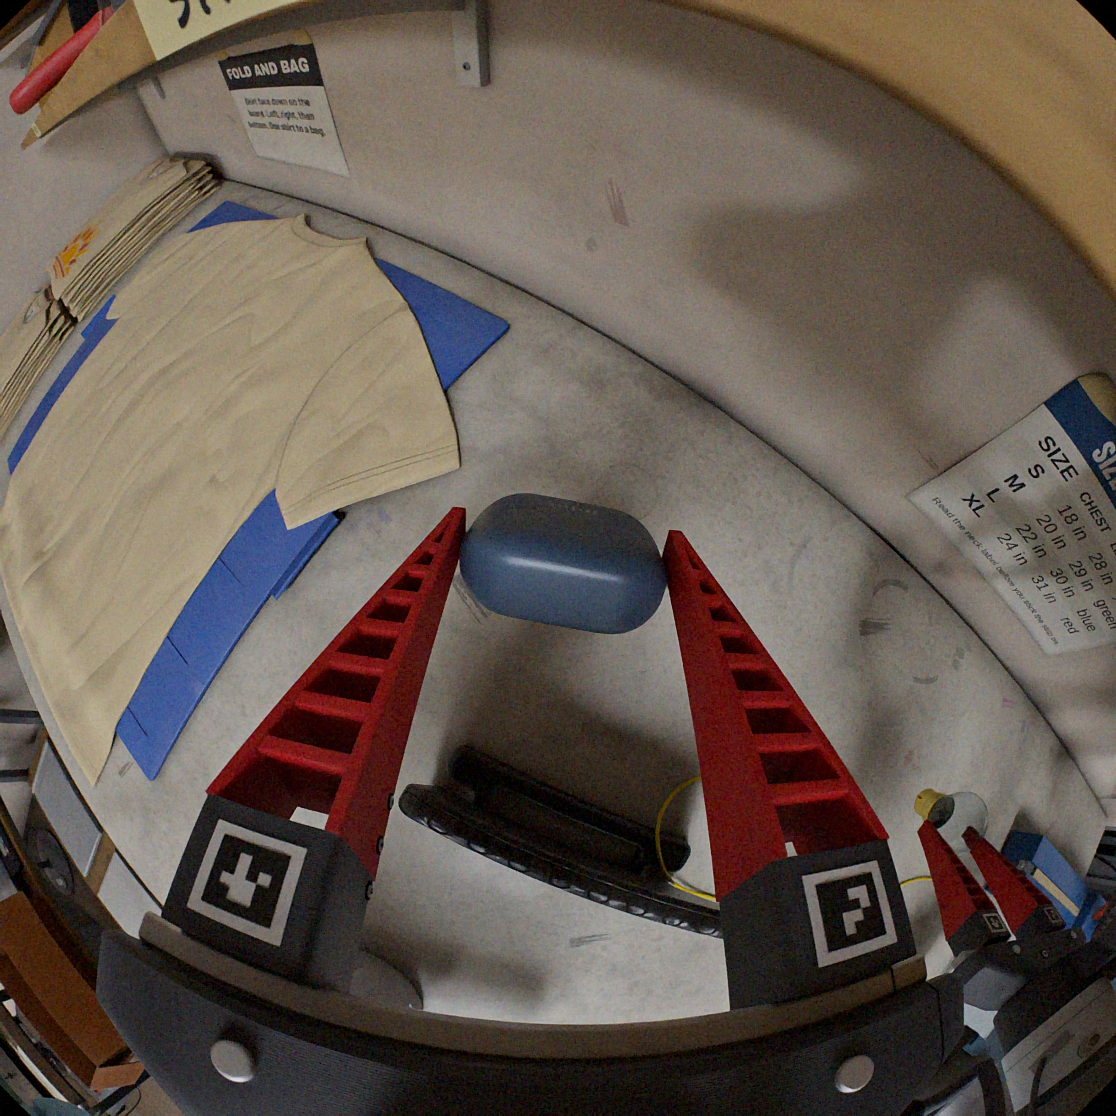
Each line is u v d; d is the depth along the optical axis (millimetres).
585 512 142
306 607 380
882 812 344
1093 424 151
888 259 204
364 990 255
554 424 428
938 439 280
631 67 185
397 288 457
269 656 368
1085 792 328
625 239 335
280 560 379
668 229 300
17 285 413
